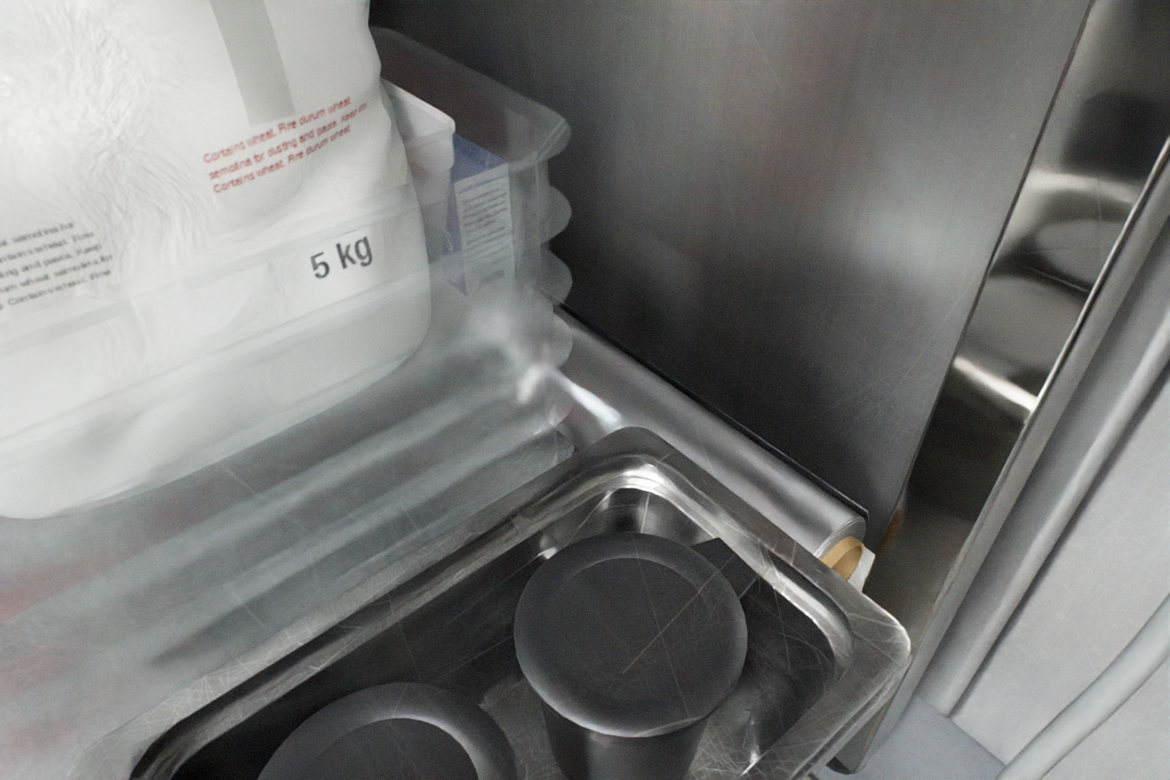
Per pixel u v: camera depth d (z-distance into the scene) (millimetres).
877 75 411
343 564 476
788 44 444
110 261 245
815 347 526
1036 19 345
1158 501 395
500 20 636
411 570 331
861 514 441
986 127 380
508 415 572
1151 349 366
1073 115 262
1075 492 426
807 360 536
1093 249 275
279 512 505
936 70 387
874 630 311
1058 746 248
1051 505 441
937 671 570
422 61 756
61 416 259
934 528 385
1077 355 308
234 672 297
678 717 291
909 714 588
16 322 240
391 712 292
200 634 441
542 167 679
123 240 244
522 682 398
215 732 297
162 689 417
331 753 282
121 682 420
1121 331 373
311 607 454
